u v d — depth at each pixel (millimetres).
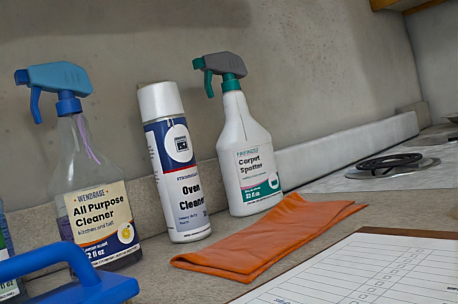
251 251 409
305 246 394
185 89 701
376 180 631
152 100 519
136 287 294
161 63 676
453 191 443
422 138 1023
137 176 629
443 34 1249
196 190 533
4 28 522
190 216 525
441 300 211
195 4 735
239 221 584
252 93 802
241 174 600
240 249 427
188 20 721
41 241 511
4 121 514
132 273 441
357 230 391
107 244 451
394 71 1233
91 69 598
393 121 1028
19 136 525
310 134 907
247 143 603
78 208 436
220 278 362
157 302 337
